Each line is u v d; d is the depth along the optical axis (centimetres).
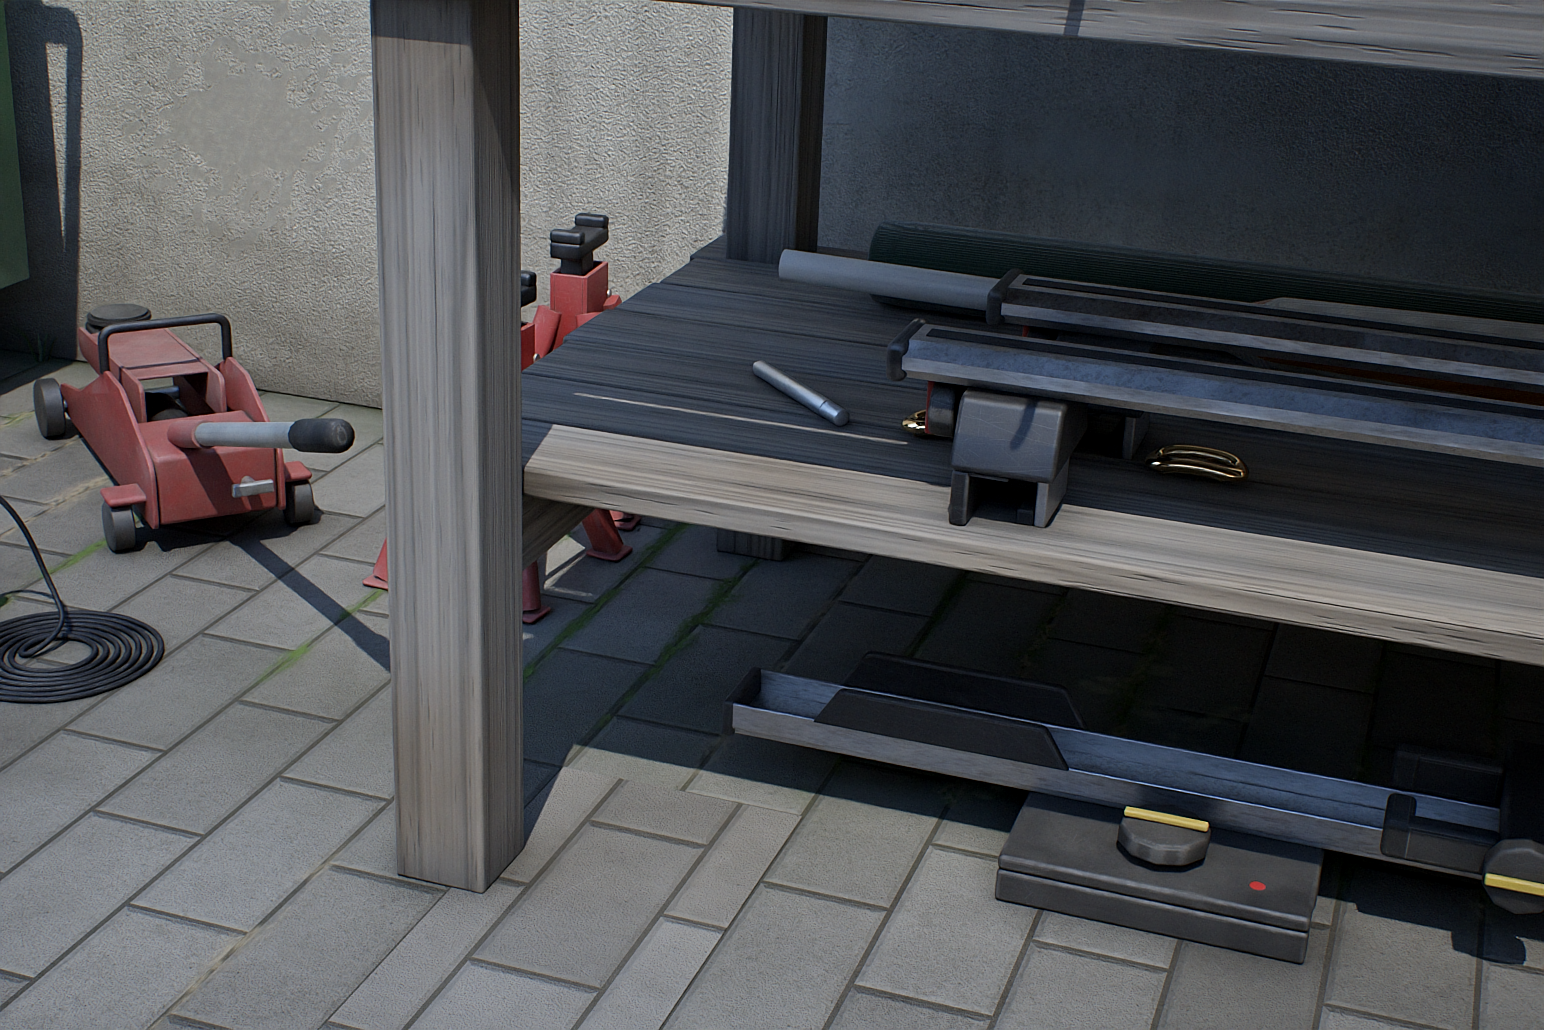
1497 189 197.9
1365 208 202.4
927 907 152.1
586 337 175.5
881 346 177.0
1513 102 194.9
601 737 174.2
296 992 139.6
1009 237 181.8
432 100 131.2
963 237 182.3
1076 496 145.7
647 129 224.0
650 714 178.3
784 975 143.5
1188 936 149.0
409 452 140.6
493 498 142.4
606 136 225.9
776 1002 140.6
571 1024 137.4
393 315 137.4
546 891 152.0
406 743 148.9
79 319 256.9
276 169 240.5
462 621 143.8
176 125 242.9
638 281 230.4
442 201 133.4
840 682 185.3
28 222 254.5
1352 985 145.0
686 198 225.2
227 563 204.3
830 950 146.5
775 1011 139.7
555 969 143.0
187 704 176.9
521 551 148.3
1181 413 135.1
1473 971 147.1
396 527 143.0
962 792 167.8
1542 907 141.9
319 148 237.9
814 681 170.6
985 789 168.5
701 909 150.6
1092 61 206.2
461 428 138.6
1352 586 132.9
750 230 198.6
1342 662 193.0
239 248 245.7
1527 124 195.1
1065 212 212.2
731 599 200.7
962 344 139.5
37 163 251.2
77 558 203.9
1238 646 195.3
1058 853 152.4
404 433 140.2
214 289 248.9
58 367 257.1
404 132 132.6
